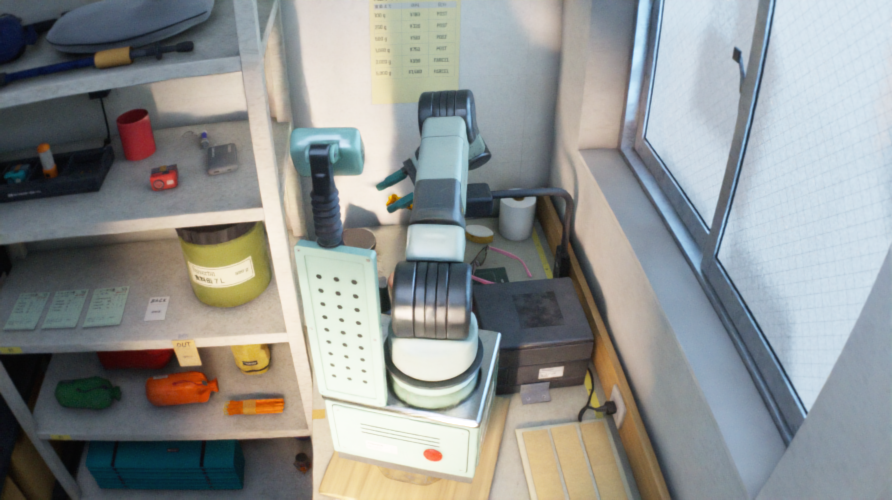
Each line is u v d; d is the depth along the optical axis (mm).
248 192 1367
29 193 1362
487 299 1413
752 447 895
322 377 1052
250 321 1560
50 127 1569
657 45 1349
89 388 1730
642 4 1325
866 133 696
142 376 1886
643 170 1467
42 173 1441
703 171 1219
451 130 1165
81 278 1682
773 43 881
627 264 1300
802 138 843
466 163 1177
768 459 875
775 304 953
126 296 1624
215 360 1945
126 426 1736
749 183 1010
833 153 773
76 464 2177
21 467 1750
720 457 923
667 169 1379
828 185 792
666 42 1309
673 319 1116
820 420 666
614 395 1305
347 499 1195
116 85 1121
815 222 832
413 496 1193
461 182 1111
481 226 1808
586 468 1231
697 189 1252
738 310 1061
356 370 1026
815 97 797
